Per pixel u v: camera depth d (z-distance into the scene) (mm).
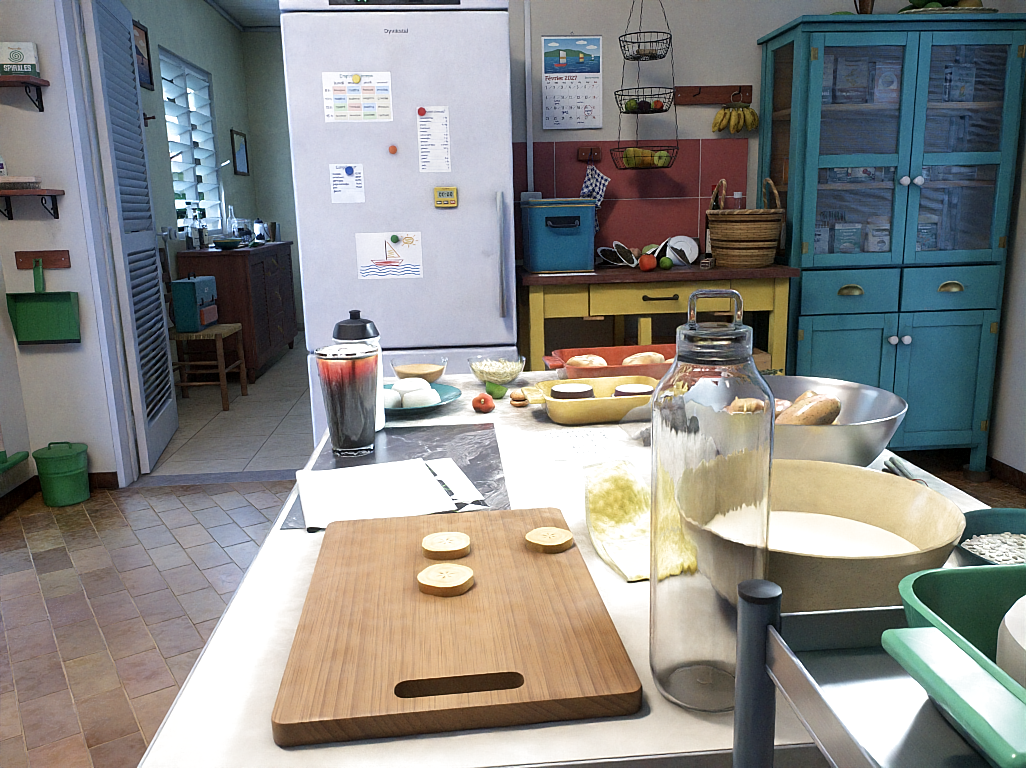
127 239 3566
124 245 3500
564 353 1676
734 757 456
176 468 3741
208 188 6350
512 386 1603
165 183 5191
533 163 3349
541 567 758
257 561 830
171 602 2454
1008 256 3234
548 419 1350
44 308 3286
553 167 3358
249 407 4870
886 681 415
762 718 441
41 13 3095
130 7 4730
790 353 3166
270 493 3379
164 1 5314
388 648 625
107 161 3374
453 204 2667
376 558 787
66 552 2838
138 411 3597
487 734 550
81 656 2167
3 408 3238
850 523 762
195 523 3074
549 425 1314
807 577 596
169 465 3788
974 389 3244
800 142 3001
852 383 1103
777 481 799
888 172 3317
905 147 3014
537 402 1313
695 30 3299
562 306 2923
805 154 3002
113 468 3477
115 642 2233
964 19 2927
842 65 3125
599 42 3270
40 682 2051
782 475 799
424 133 2628
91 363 3379
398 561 779
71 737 1832
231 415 4689
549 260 2949
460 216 2692
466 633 645
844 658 436
